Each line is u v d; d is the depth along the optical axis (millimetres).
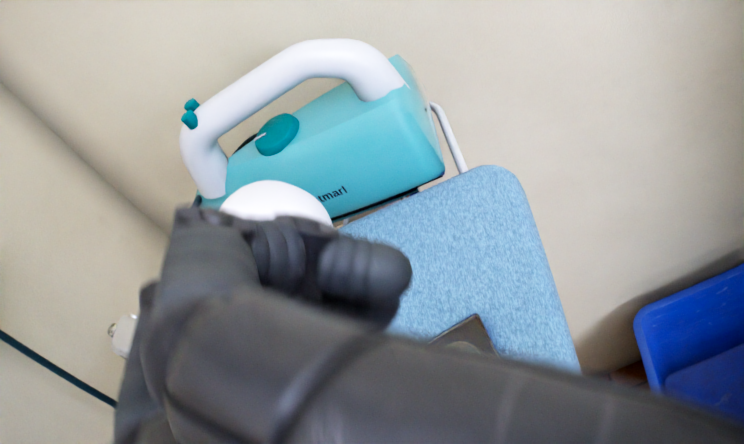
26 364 475
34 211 557
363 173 481
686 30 584
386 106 460
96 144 644
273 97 467
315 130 487
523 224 404
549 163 717
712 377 1010
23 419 445
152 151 659
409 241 446
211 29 558
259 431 50
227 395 52
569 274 882
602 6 564
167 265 75
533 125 673
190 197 714
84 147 645
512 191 426
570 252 844
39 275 533
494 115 660
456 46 593
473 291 392
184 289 68
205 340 55
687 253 876
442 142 683
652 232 829
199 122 479
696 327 951
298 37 574
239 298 60
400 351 53
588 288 914
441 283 409
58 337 525
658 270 900
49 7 515
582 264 867
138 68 580
